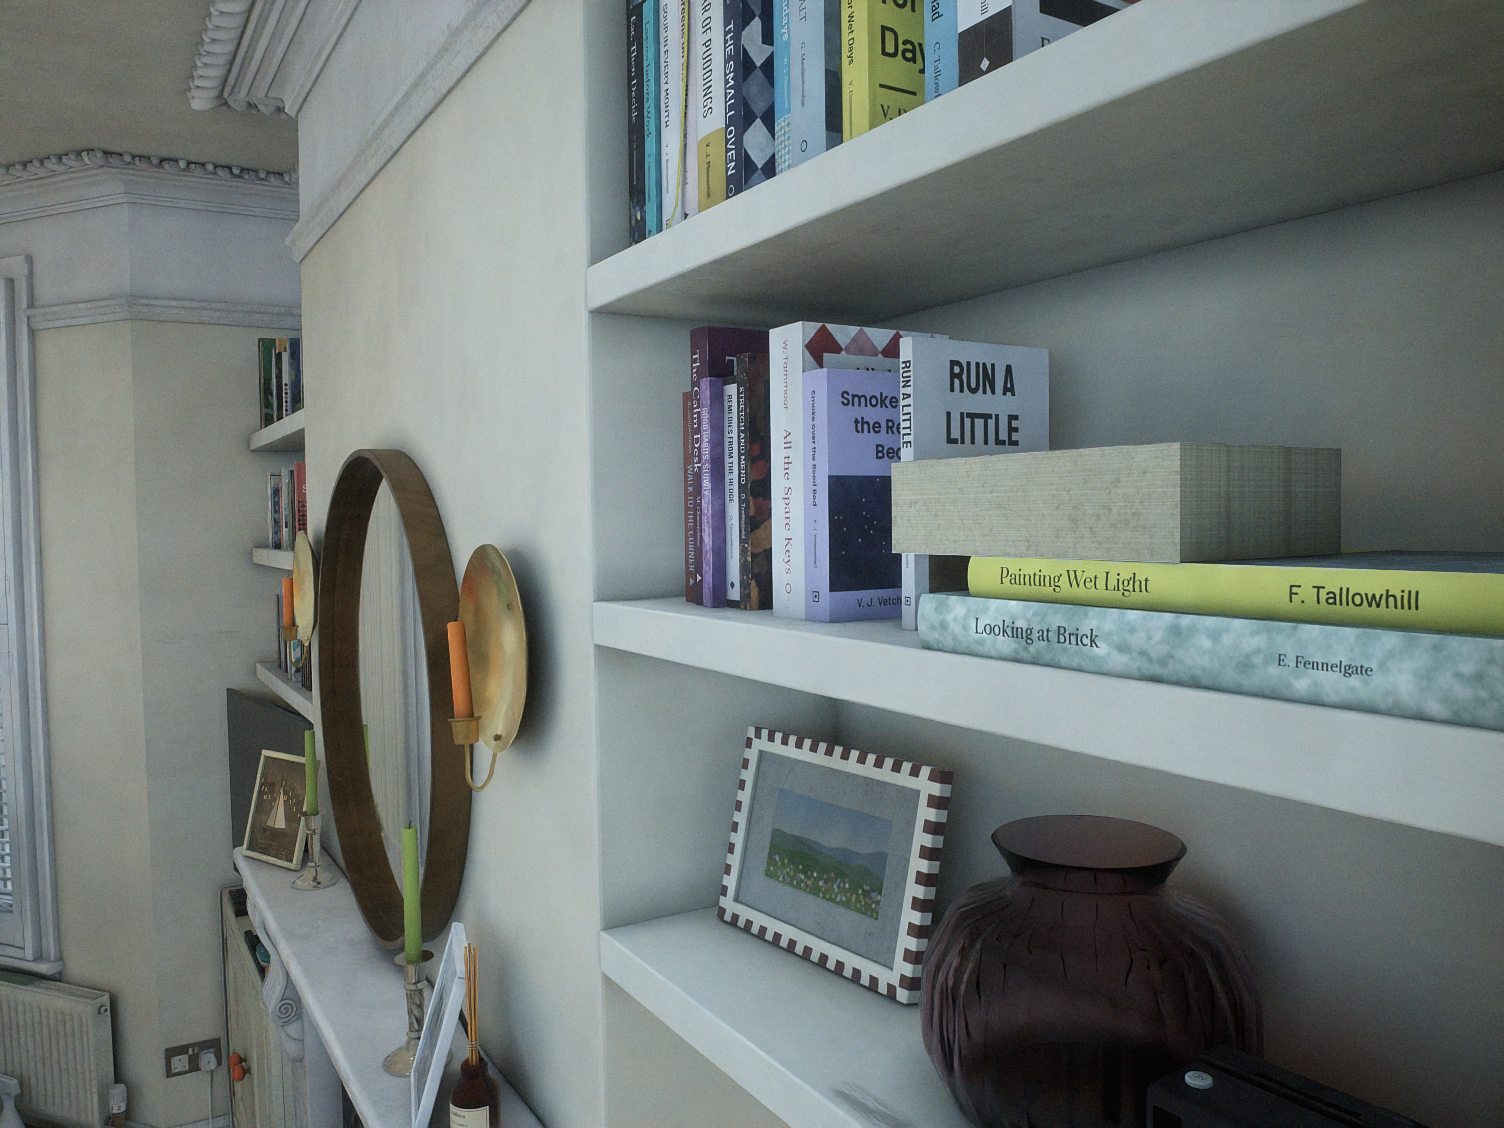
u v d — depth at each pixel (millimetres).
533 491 1246
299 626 2371
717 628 906
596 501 1121
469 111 1399
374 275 1847
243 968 2826
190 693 3146
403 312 1696
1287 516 592
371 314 1873
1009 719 627
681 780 1180
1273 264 801
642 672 1153
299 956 1781
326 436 2229
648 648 1016
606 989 1141
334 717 2100
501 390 1326
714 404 1018
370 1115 1303
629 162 1109
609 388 1125
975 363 823
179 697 3131
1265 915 823
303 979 1692
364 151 1809
